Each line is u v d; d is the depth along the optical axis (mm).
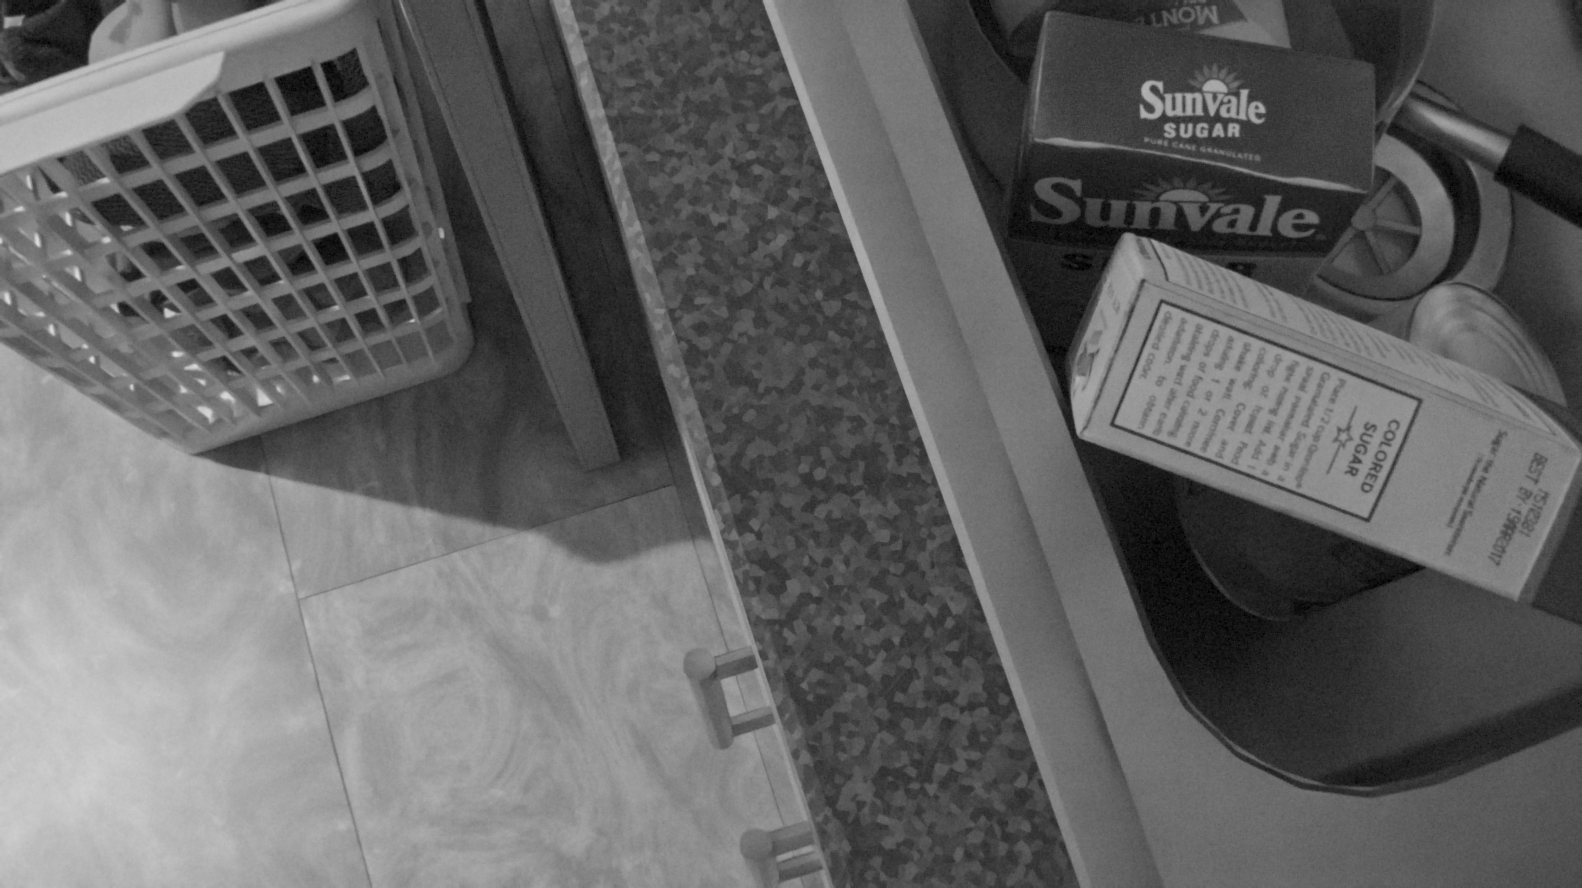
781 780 1308
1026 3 524
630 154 458
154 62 820
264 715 1323
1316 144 449
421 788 1306
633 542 1365
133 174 928
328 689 1330
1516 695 580
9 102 816
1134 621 418
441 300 1258
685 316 444
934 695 415
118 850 1290
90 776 1307
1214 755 408
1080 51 458
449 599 1351
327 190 1033
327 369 1404
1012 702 414
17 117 814
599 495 1377
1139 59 457
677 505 1374
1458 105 650
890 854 403
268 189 1000
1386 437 389
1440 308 504
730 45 468
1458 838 401
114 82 819
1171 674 417
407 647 1340
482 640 1341
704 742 1317
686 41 469
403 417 1397
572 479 1381
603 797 1304
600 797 1304
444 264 1223
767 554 425
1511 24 662
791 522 428
